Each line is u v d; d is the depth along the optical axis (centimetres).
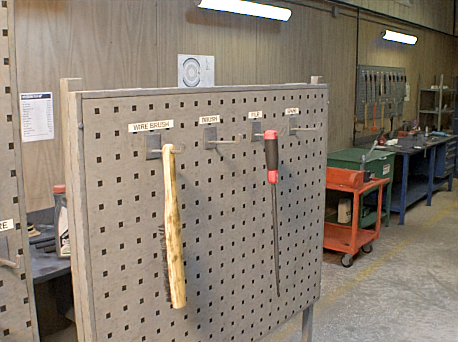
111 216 81.8
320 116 132.6
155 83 358.7
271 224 120.2
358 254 506.7
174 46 368.5
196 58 388.2
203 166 98.2
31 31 277.9
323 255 505.0
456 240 544.8
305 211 132.6
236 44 424.8
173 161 84.5
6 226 67.7
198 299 102.1
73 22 298.9
